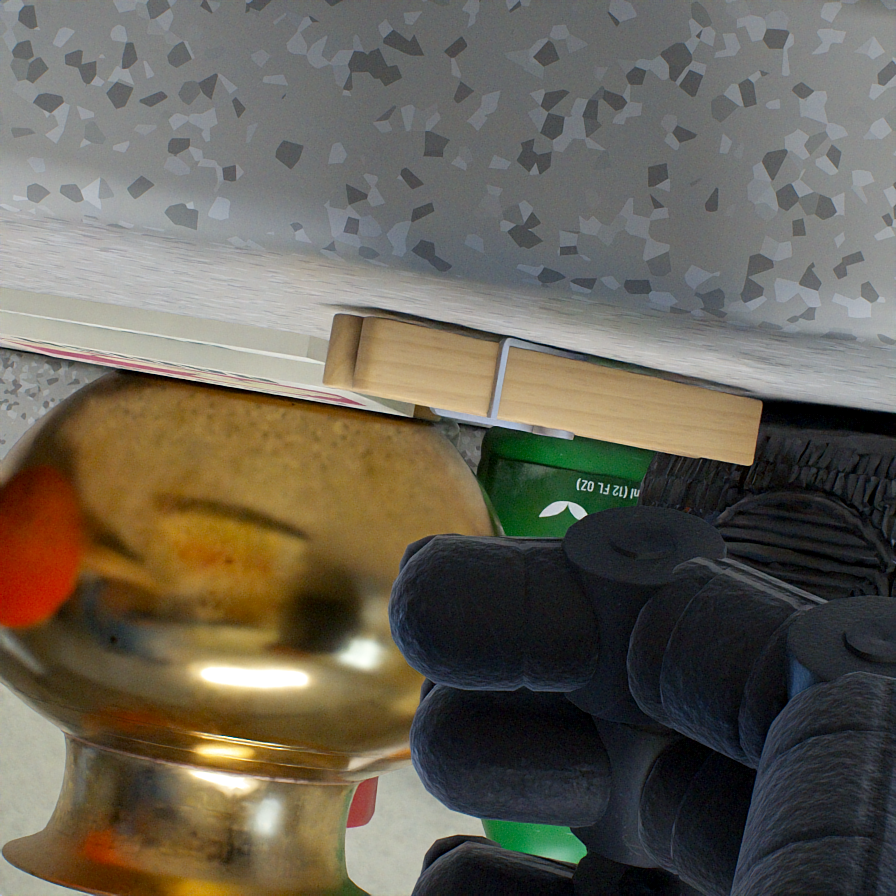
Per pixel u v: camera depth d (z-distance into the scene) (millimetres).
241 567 610
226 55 271
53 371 918
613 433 365
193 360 469
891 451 374
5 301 464
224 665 610
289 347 447
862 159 258
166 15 272
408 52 267
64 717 643
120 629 612
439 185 266
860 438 379
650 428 370
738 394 401
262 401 638
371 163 267
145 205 273
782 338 275
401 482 637
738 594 231
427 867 267
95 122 273
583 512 760
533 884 258
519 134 265
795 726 214
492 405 350
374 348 339
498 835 774
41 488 634
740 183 260
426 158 266
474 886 258
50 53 274
